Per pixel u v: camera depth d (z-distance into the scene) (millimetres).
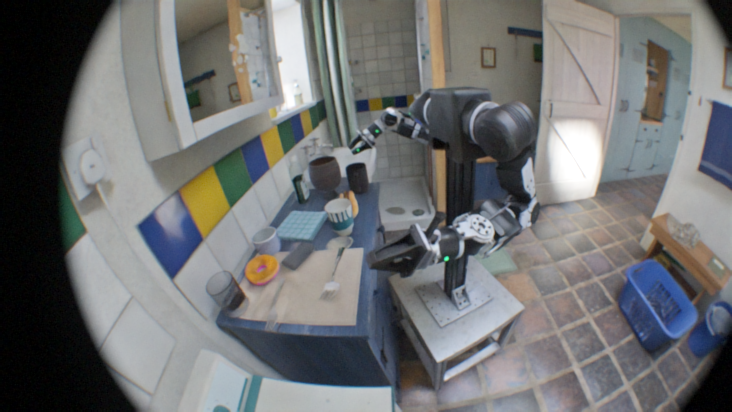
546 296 1270
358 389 352
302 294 502
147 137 269
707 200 744
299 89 1363
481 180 2229
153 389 155
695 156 831
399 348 1100
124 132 225
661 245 1103
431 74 1496
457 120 486
